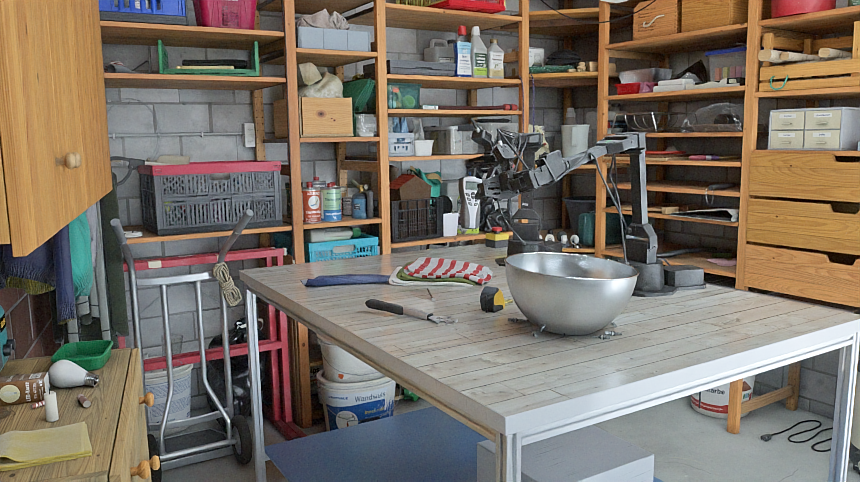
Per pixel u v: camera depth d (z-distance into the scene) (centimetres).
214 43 309.2
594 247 375.2
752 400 311.5
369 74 340.5
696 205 339.1
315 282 207.2
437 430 261.2
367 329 160.5
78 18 178.1
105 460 112.8
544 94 438.8
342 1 317.1
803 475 266.0
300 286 209.3
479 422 117.1
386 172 326.3
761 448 290.4
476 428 118.1
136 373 160.2
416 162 395.4
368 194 324.3
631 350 141.4
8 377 139.4
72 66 161.5
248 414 323.1
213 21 282.9
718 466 275.5
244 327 320.0
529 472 179.3
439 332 157.1
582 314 144.7
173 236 278.7
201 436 311.0
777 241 278.5
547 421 113.4
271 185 310.2
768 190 279.8
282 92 349.2
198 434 313.1
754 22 278.8
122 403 138.9
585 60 432.4
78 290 209.7
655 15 323.6
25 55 107.5
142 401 161.3
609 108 400.4
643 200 192.3
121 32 272.3
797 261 272.0
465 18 349.0
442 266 223.9
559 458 186.9
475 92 403.3
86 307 252.5
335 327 166.3
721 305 177.5
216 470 279.3
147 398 161.0
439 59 368.4
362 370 302.4
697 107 366.0
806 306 174.8
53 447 116.3
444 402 128.0
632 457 186.5
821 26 280.5
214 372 321.2
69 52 157.7
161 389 307.5
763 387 347.8
